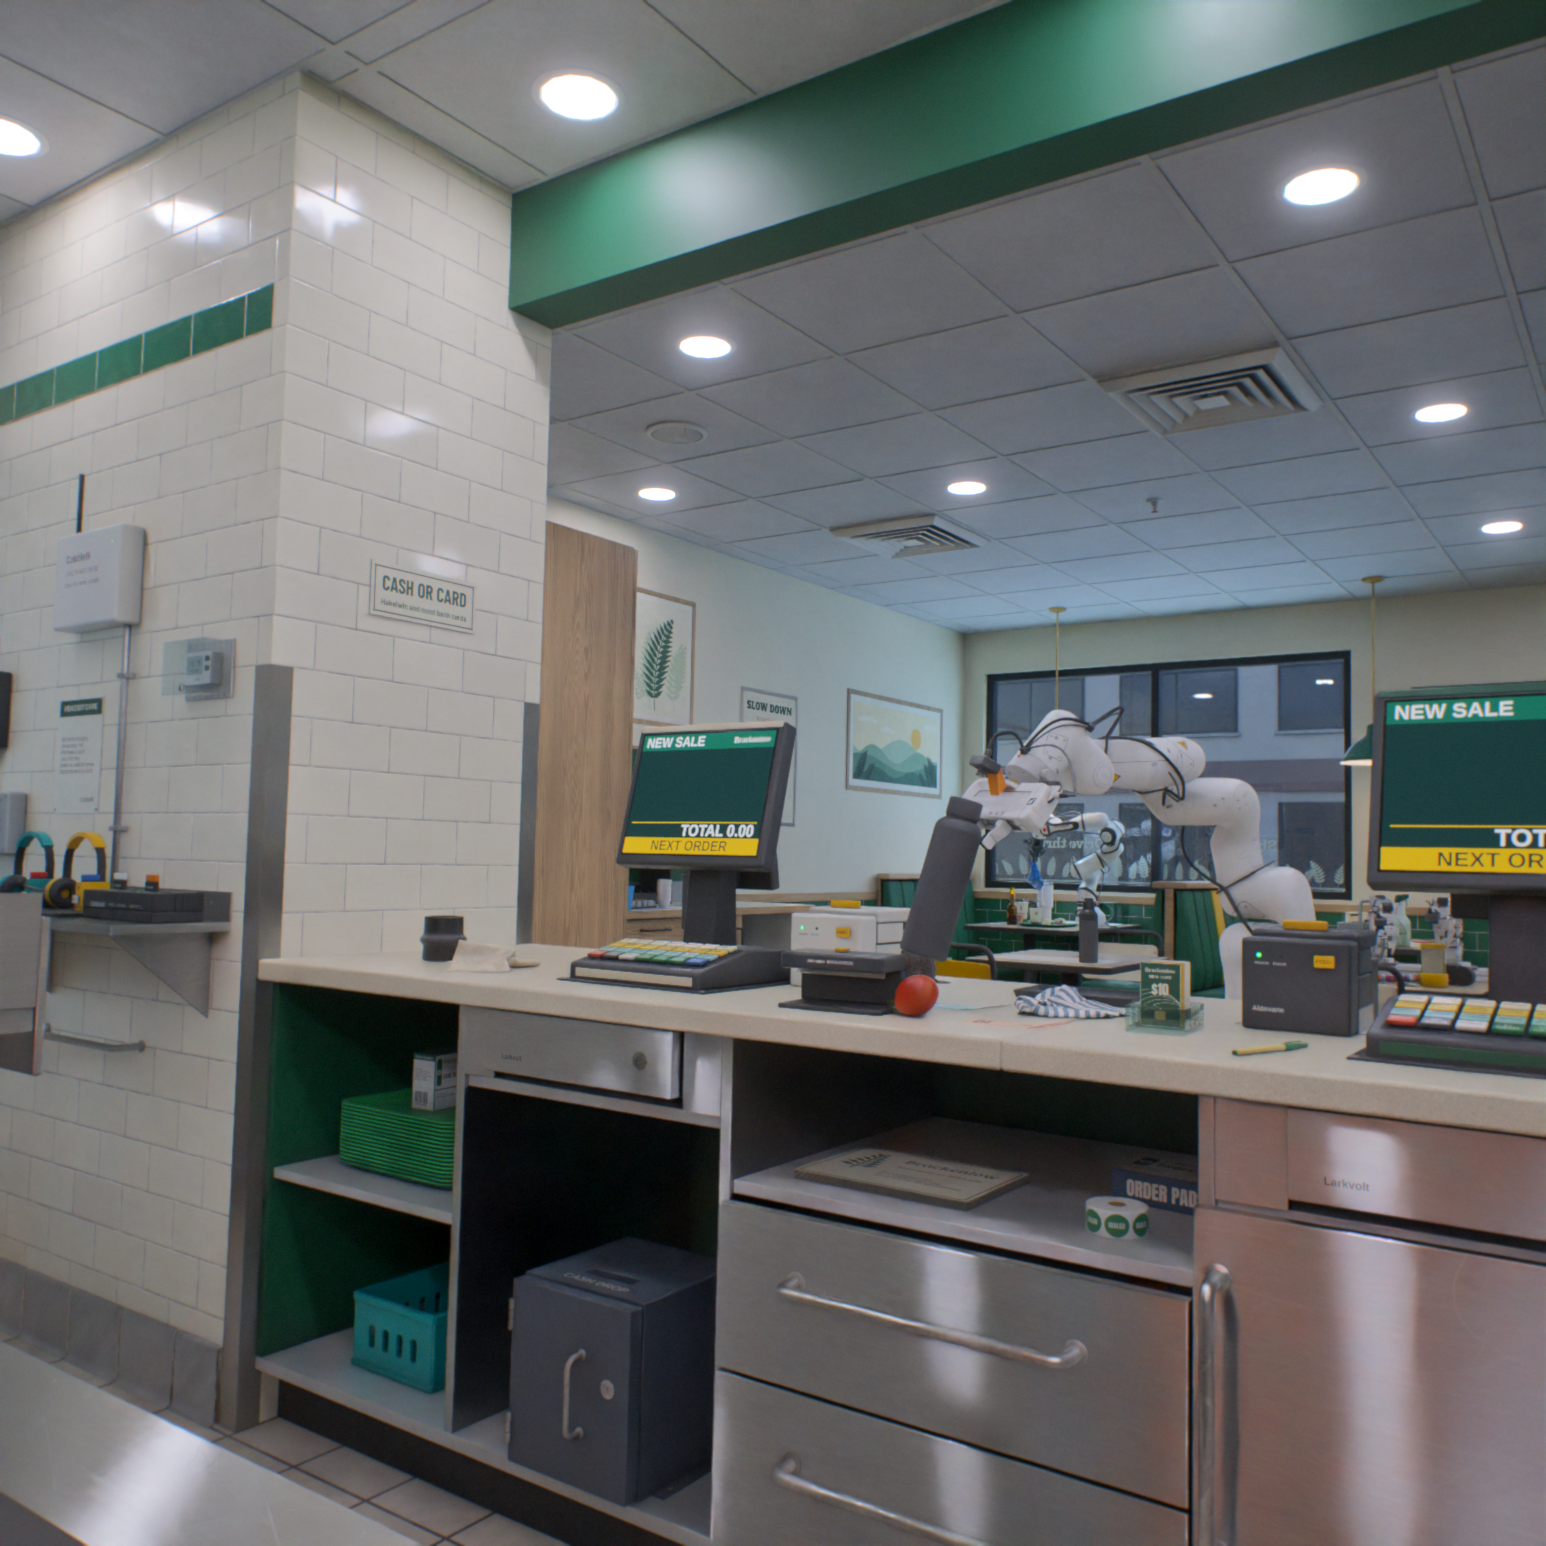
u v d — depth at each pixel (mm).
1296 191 3087
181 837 2767
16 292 3363
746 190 2768
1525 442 4869
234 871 2649
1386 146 2898
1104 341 4016
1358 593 7601
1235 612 8194
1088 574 7261
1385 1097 1406
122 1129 2825
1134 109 2279
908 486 5626
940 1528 1630
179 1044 2722
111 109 2863
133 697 2913
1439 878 1647
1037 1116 2341
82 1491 456
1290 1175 1466
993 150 2434
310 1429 2539
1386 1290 1402
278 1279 2587
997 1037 1684
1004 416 4713
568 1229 2480
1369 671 7723
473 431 3074
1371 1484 1398
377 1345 2494
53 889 2831
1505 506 5727
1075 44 2352
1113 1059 1580
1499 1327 1340
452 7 2492
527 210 3155
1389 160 2955
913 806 8608
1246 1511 1469
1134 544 6556
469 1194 2281
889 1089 2329
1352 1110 1425
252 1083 2570
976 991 2270
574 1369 2068
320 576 2721
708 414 4763
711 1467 2130
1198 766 2252
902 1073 2368
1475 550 6522
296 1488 461
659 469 5459
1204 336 3961
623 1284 2127
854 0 2445
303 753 2680
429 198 2978
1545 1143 1328
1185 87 2229
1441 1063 1509
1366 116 2785
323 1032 2682
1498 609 7356
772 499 5879
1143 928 8393
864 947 2214
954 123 2486
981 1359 1663
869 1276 1763
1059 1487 1594
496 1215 2331
